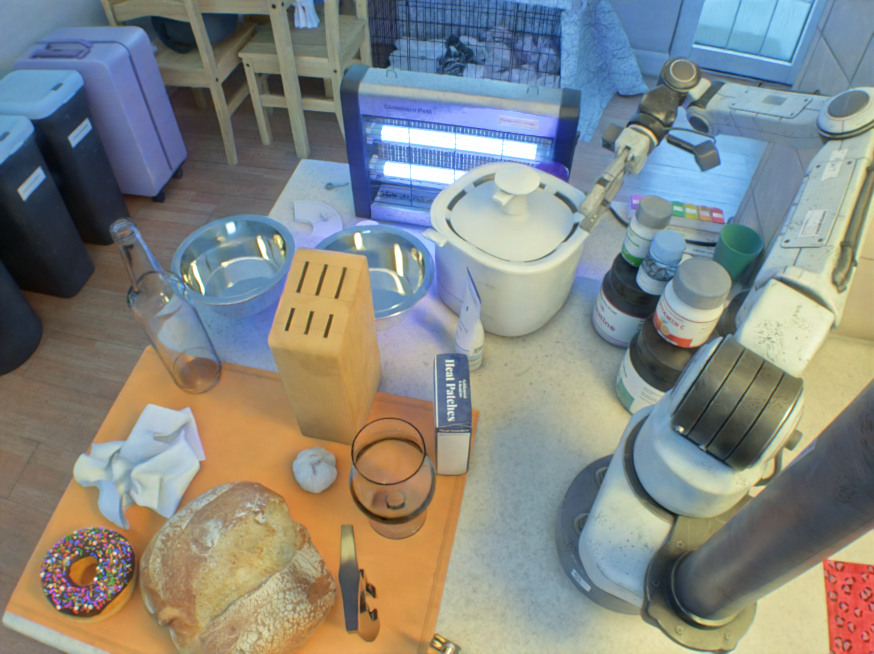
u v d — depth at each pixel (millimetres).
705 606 381
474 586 610
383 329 775
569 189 784
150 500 641
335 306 576
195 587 515
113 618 579
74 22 2236
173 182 2473
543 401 750
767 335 390
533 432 723
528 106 864
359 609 450
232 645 503
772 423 364
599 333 807
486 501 669
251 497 587
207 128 2725
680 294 615
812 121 507
